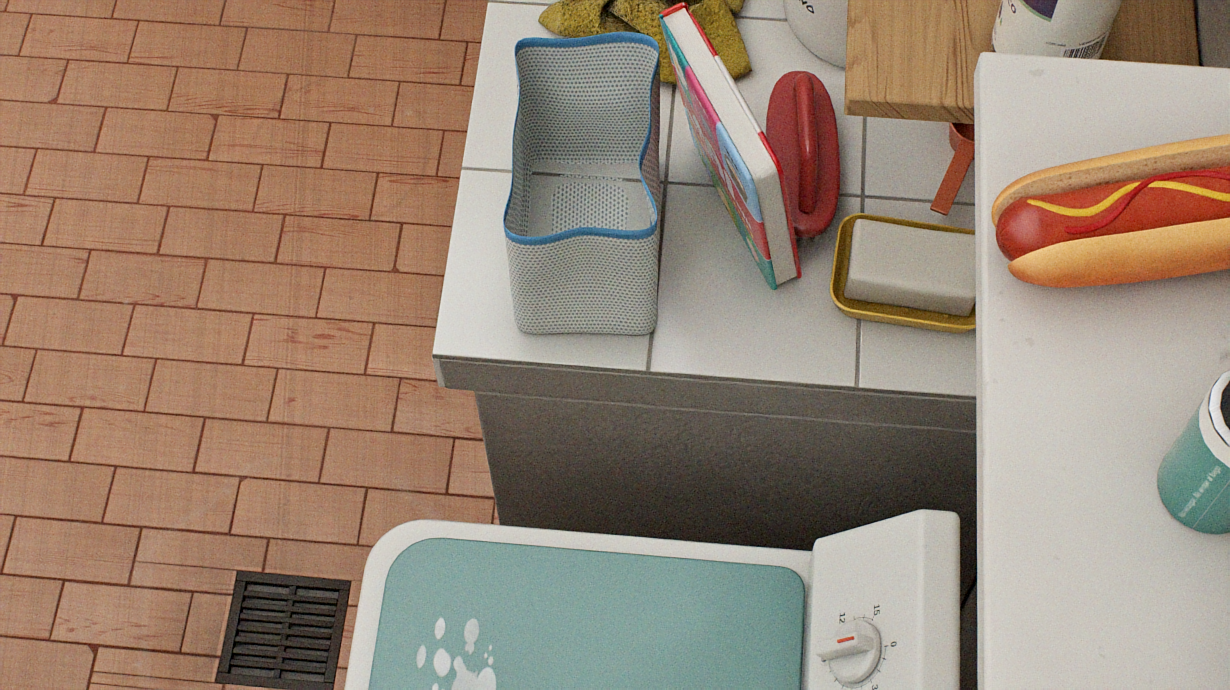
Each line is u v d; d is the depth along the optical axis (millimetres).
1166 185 585
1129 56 1066
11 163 2517
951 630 1200
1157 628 544
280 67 2587
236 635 2177
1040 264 579
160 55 2603
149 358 2361
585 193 1475
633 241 1273
